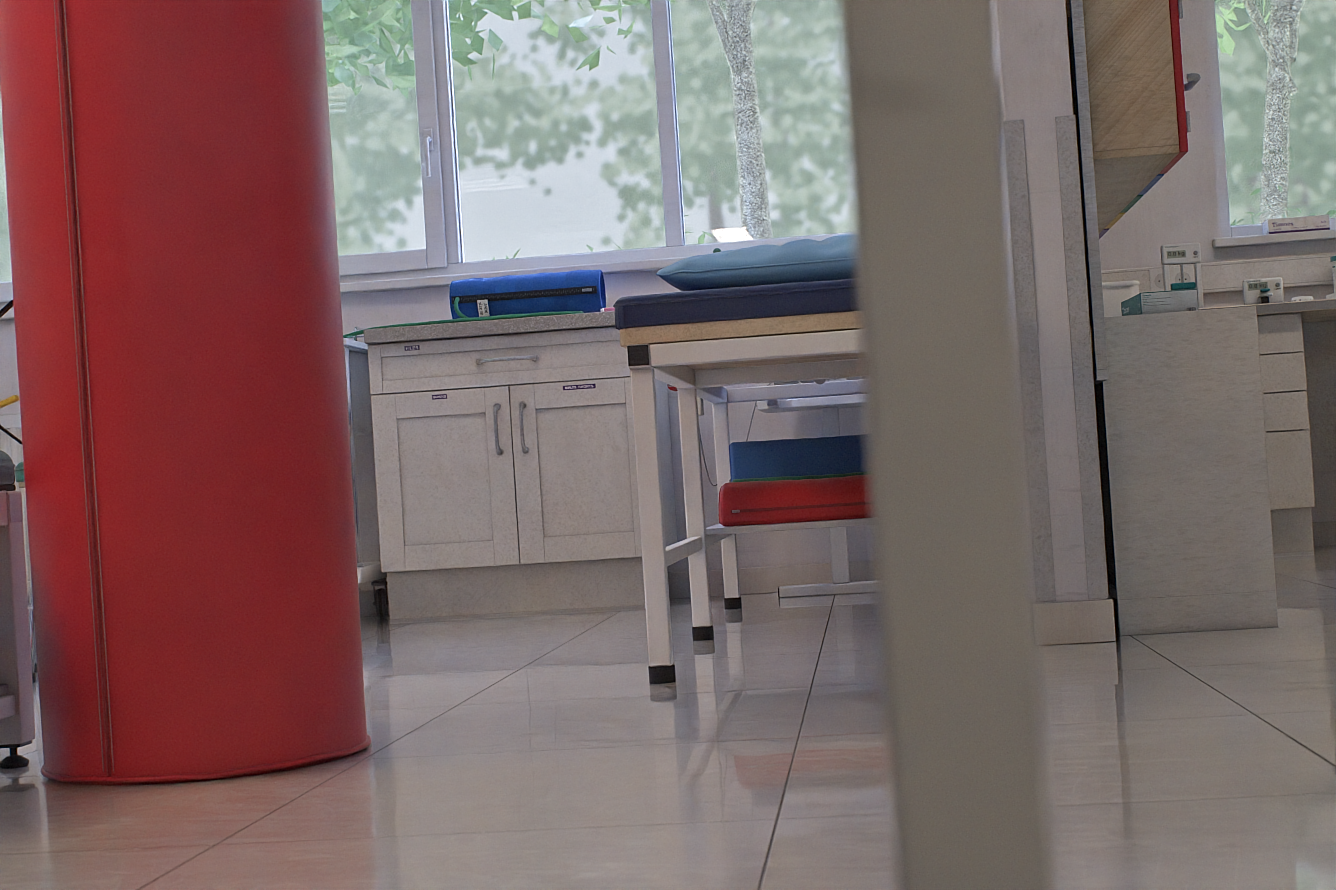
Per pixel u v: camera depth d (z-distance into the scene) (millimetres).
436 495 5404
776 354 3332
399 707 3263
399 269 5972
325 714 2623
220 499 2529
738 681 3328
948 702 476
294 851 1967
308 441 2619
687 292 3356
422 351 5405
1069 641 3607
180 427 2515
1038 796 474
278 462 2576
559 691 3354
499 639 4632
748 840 1868
